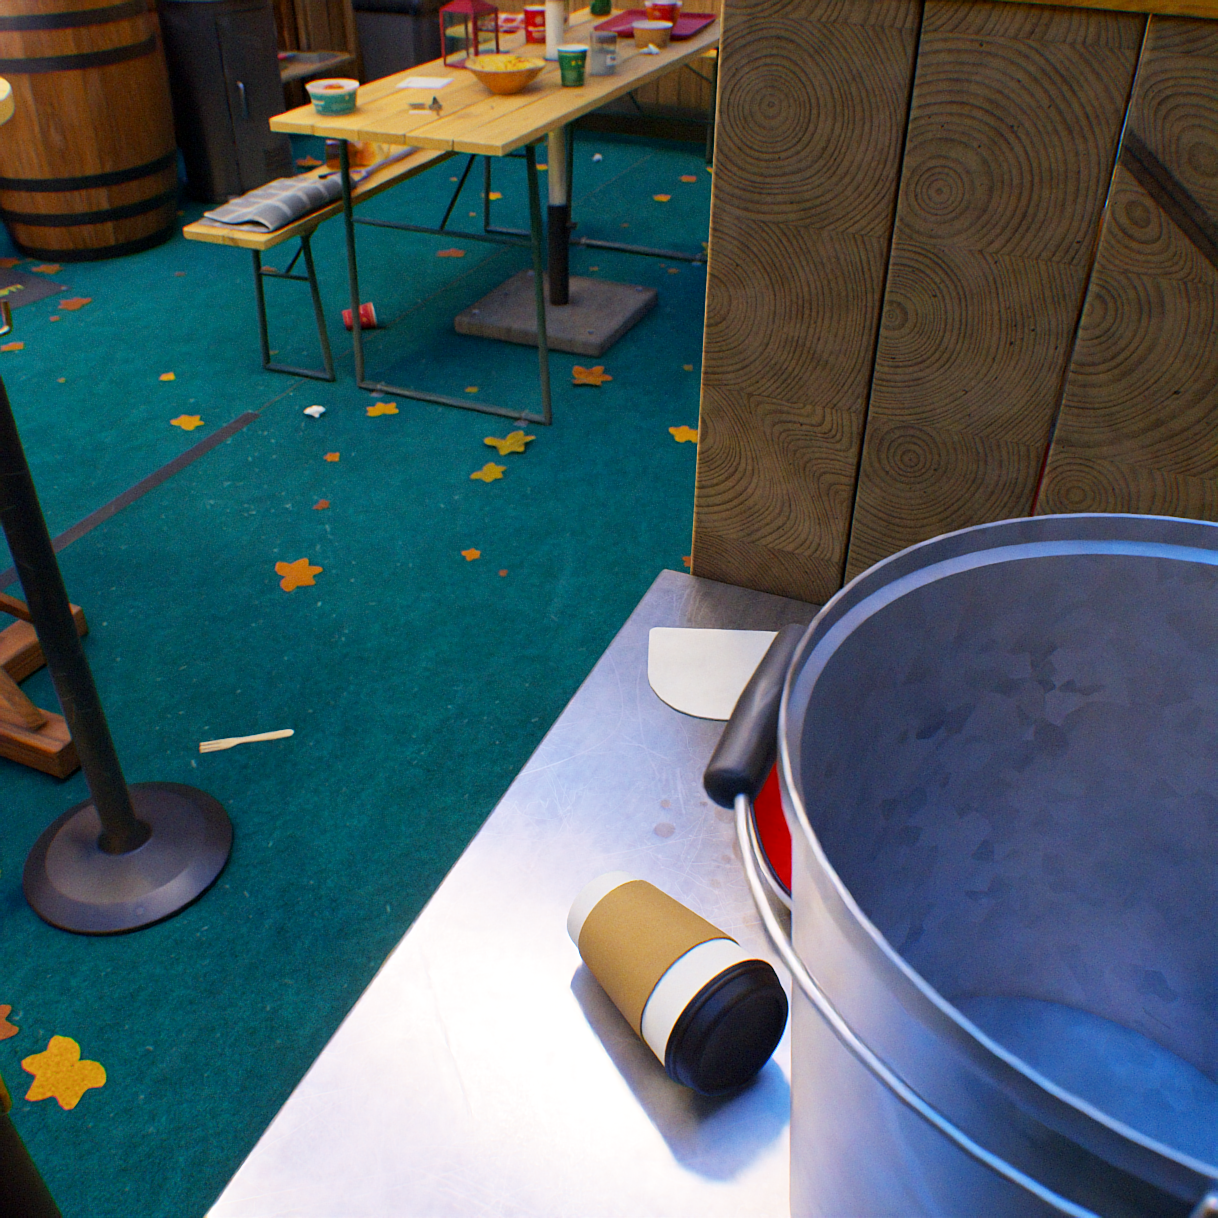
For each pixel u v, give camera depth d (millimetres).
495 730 2092
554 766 710
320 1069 541
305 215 3013
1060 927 545
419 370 3353
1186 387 671
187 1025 1589
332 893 1783
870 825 477
